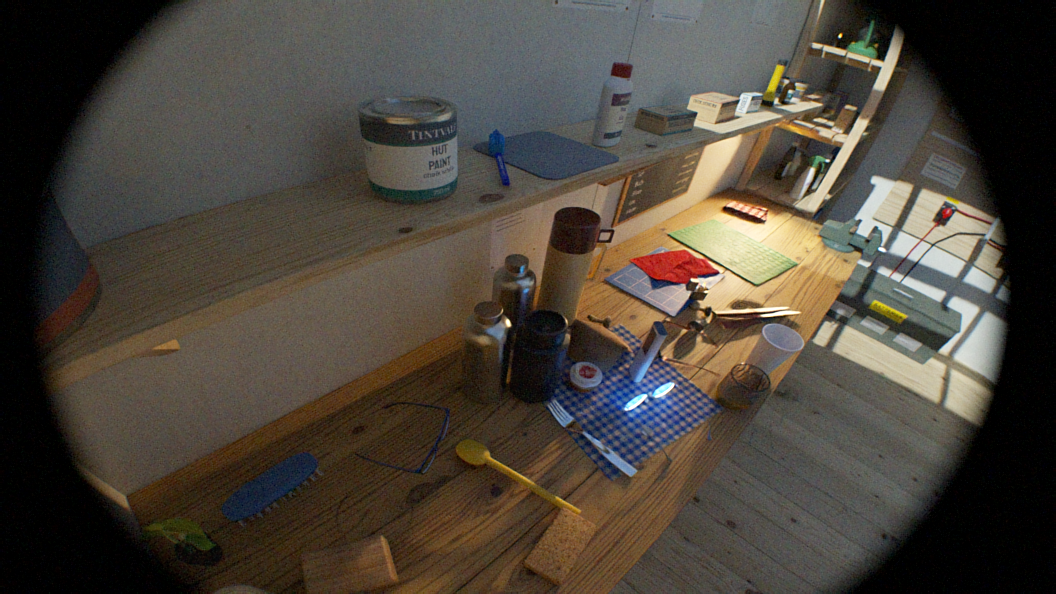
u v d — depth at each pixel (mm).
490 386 751
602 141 692
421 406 787
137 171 379
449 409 743
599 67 764
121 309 312
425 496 649
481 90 619
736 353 960
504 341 670
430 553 577
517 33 595
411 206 484
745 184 1808
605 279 1155
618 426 781
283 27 392
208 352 563
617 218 1191
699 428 788
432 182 474
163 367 523
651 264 1231
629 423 788
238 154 443
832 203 2332
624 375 883
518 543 599
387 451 707
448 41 531
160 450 590
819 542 1350
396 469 682
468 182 548
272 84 422
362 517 611
